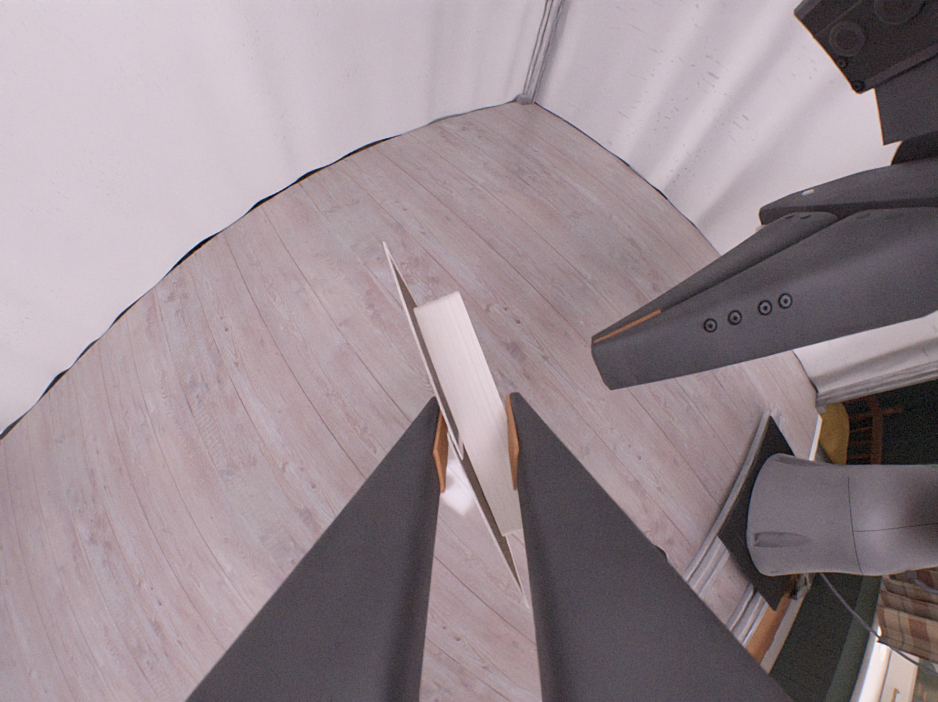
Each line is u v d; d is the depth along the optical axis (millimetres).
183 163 316
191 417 348
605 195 619
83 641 163
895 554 134
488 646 290
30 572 172
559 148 669
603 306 501
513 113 714
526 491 64
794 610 588
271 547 306
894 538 139
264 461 349
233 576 277
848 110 215
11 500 201
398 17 356
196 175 349
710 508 388
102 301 332
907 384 283
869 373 376
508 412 94
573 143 691
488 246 515
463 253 504
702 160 518
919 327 251
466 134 642
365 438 382
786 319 53
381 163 572
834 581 546
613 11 408
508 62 594
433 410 95
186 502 301
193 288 423
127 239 312
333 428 381
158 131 250
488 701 252
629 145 654
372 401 401
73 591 188
